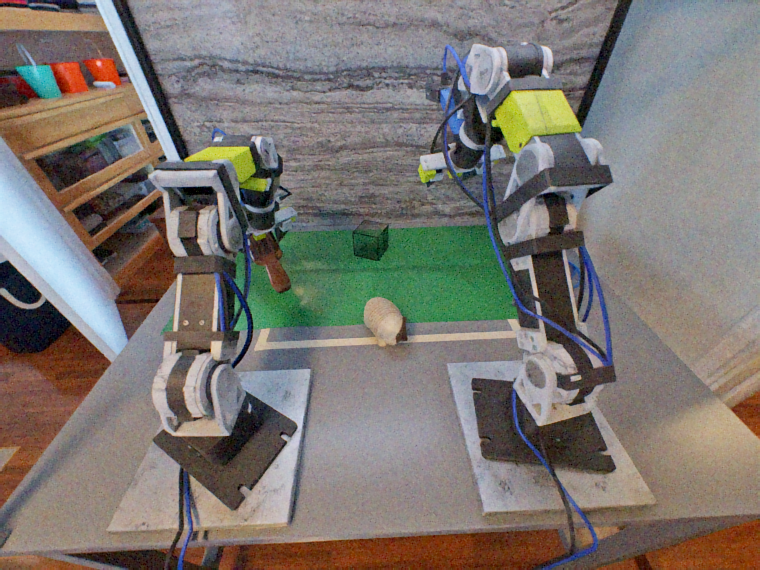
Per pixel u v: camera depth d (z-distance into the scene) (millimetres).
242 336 635
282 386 522
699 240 759
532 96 350
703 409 496
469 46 703
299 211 960
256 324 659
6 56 1866
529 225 365
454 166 529
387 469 436
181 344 379
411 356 588
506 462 424
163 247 2532
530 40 700
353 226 991
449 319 661
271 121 790
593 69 739
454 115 513
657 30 846
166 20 655
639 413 493
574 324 385
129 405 519
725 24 688
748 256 662
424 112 789
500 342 610
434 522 388
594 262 1118
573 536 354
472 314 671
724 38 691
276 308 696
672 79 810
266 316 677
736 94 672
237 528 387
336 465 441
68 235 1745
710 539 1028
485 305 692
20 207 1299
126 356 600
